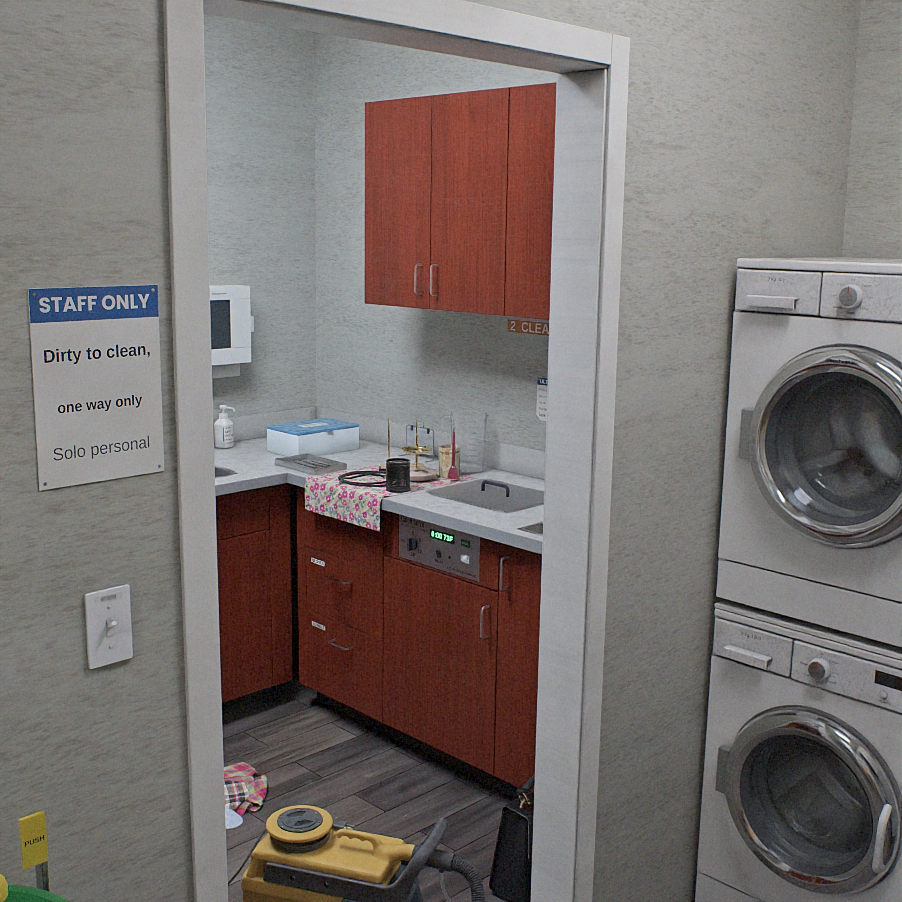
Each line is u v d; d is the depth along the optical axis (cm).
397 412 440.1
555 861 256.5
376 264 388.3
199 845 174.5
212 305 431.8
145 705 164.9
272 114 438.7
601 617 243.8
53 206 143.6
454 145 354.5
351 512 367.4
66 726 156.0
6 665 148.3
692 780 286.1
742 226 263.4
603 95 219.8
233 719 402.2
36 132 140.5
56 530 150.6
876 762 247.2
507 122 337.6
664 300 244.9
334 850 257.0
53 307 145.4
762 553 263.9
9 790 151.2
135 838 167.0
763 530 262.9
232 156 428.6
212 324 433.1
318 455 422.3
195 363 161.1
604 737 253.8
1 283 140.2
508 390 396.2
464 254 357.5
